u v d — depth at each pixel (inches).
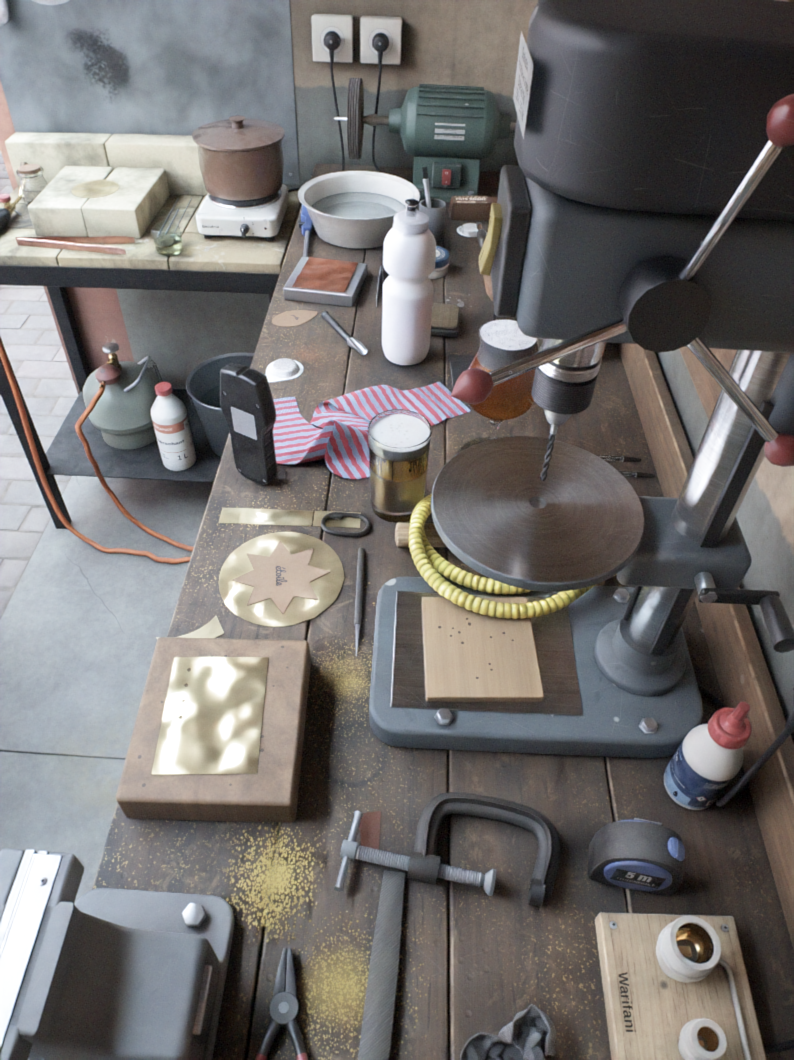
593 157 14.08
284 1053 20.96
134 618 73.50
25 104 64.94
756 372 19.10
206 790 24.76
